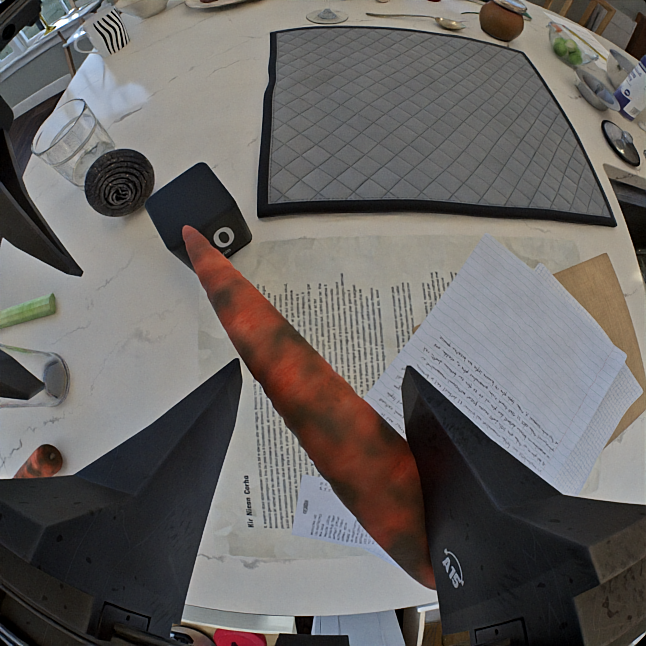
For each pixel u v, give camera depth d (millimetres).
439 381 250
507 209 277
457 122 306
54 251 50
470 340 256
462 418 70
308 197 280
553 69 354
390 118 305
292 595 217
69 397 255
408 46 339
